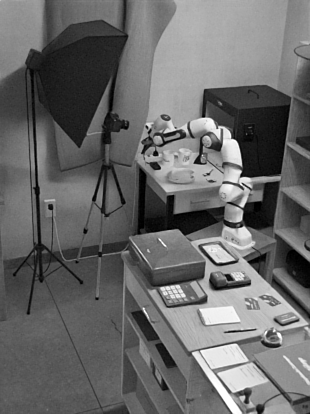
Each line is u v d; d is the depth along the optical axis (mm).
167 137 3932
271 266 4032
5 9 3846
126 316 3129
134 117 4245
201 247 3046
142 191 4676
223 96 4352
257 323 2522
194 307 2605
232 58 4550
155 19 4161
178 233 2984
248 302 2651
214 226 4095
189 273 2767
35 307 4187
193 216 4783
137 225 4856
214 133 3715
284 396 2150
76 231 4682
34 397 3439
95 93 3657
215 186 4224
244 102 4241
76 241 4718
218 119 4654
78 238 4713
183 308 2596
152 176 4325
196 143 4740
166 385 2940
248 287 2756
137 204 4777
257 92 4477
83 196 4580
